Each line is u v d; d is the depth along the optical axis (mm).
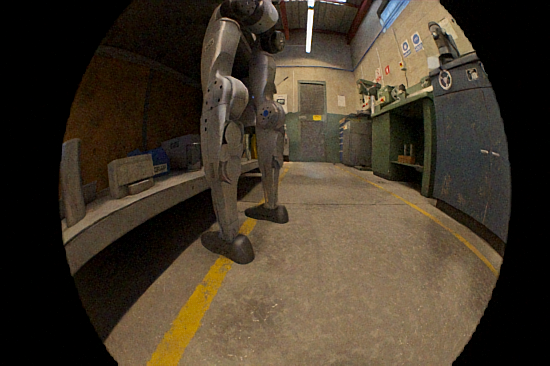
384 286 221
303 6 1812
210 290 231
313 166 2592
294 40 2956
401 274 235
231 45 246
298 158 3735
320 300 225
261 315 196
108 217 92
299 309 209
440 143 473
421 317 112
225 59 256
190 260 303
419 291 168
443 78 275
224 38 220
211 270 286
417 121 1178
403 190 981
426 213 513
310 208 674
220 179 295
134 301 120
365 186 1108
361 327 154
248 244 332
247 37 536
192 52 523
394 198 783
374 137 1669
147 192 215
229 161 283
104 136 235
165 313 143
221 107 246
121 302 90
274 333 165
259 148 496
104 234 78
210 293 224
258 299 229
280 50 422
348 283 255
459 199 334
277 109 436
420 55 692
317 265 320
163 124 704
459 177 333
